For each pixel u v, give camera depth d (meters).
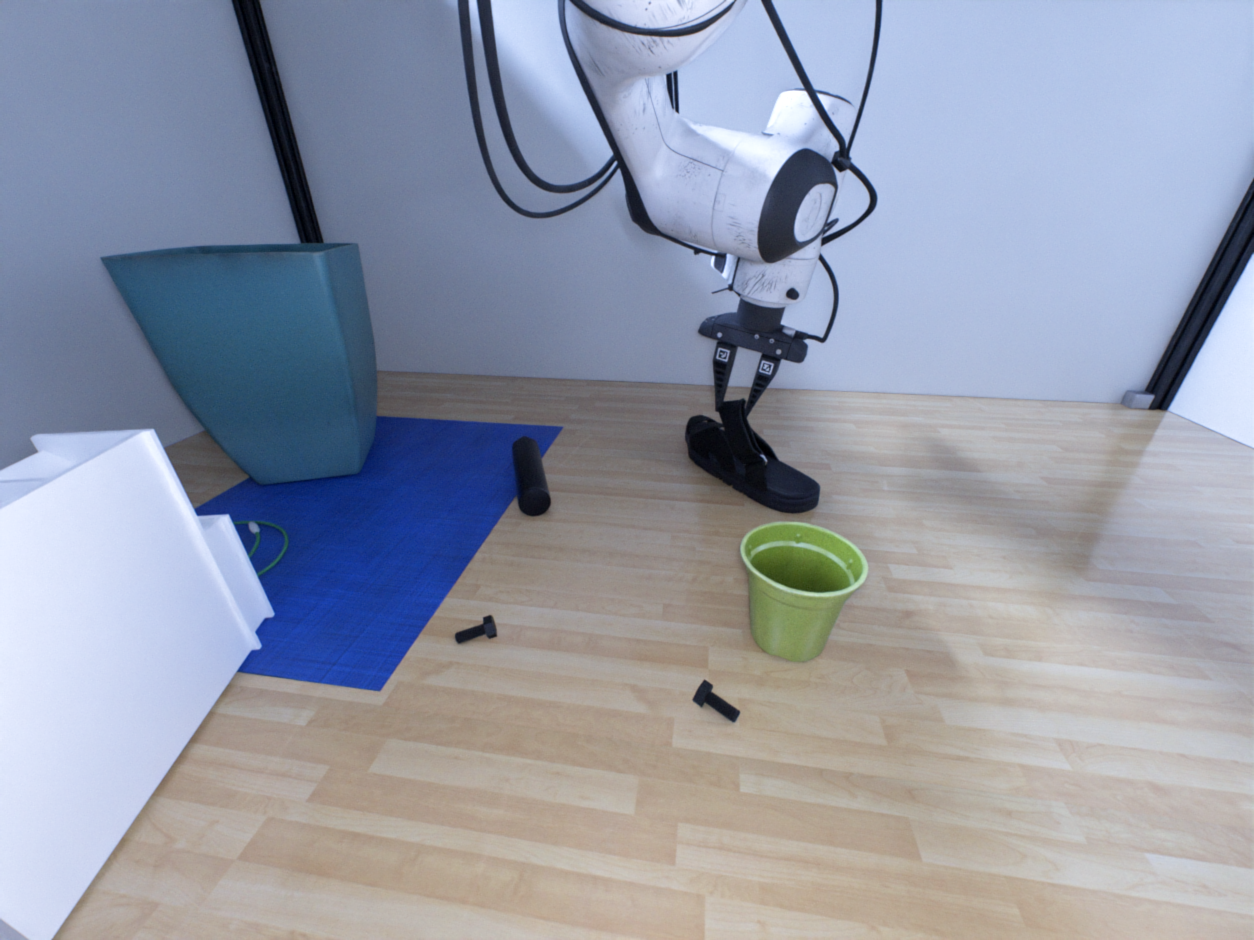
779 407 0.919
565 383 1.049
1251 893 0.265
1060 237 0.828
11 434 0.596
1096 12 0.700
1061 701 0.369
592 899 0.264
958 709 0.363
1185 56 0.707
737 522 0.581
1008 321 0.898
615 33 0.255
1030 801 0.307
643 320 0.994
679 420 0.863
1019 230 0.832
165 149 0.740
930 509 0.606
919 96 0.771
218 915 0.258
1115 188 0.787
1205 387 0.836
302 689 0.380
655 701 0.370
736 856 0.281
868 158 0.817
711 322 0.600
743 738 0.344
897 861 0.279
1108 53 0.718
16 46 0.577
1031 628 0.433
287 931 0.252
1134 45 0.710
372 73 0.865
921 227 0.850
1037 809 0.303
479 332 1.057
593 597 0.469
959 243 0.853
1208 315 0.828
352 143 0.922
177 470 0.701
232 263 0.511
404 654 0.408
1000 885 0.269
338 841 0.288
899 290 0.900
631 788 0.314
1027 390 0.947
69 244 0.637
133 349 0.717
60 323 0.634
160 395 0.757
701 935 0.250
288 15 0.844
